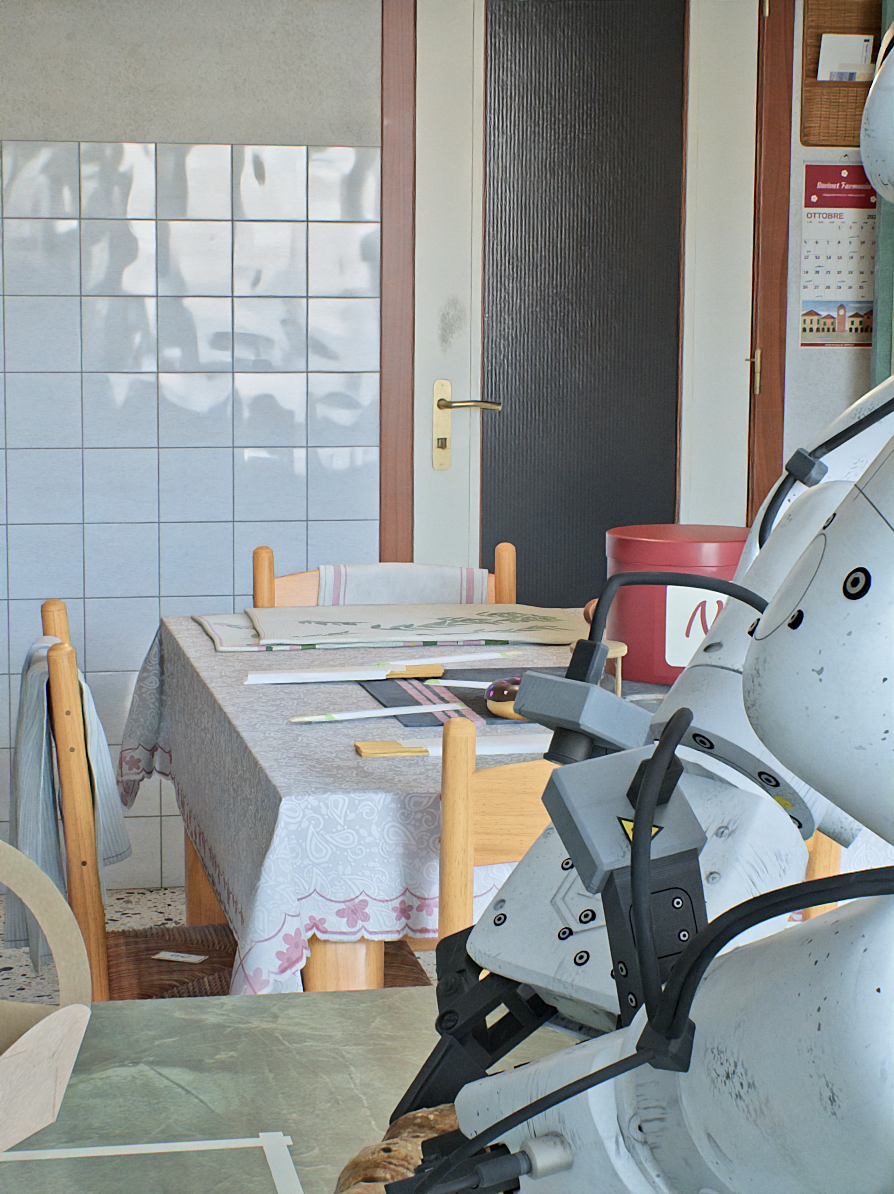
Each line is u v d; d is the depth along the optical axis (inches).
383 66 195.62
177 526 197.33
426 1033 61.77
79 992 54.69
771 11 201.27
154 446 196.19
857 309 206.41
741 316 204.79
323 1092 57.29
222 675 117.88
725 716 36.71
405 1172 33.55
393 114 196.25
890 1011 21.79
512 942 36.32
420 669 116.26
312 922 92.14
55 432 194.47
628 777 28.53
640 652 116.08
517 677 117.35
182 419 196.31
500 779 88.35
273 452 198.12
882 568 22.90
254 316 196.39
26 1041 51.81
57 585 196.04
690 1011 25.45
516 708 35.24
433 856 92.26
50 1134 54.37
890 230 198.45
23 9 190.13
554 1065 27.41
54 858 108.52
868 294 206.44
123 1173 52.07
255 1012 63.40
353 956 93.31
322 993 65.11
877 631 22.86
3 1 189.75
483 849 89.16
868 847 95.69
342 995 64.95
